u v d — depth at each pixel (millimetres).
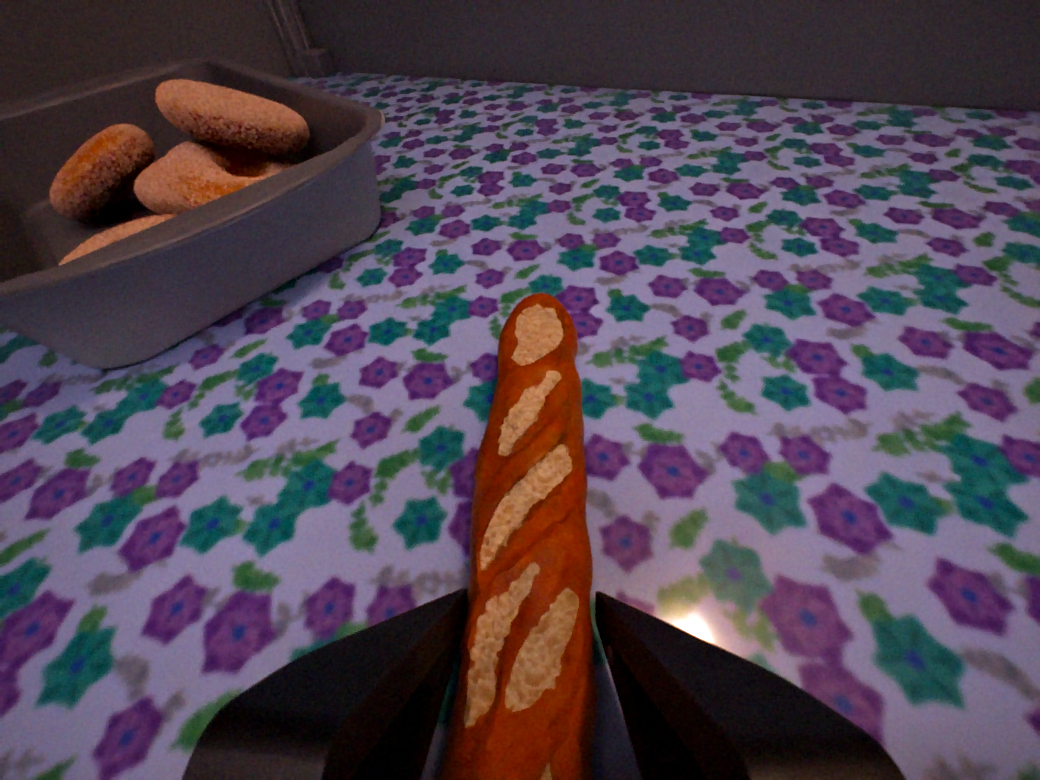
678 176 310
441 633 102
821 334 200
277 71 566
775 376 186
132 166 313
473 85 492
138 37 432
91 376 224
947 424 164
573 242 267
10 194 351
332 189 246
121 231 257
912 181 279
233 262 228
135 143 312
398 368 209
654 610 132
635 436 173
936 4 311
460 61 497
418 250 276
